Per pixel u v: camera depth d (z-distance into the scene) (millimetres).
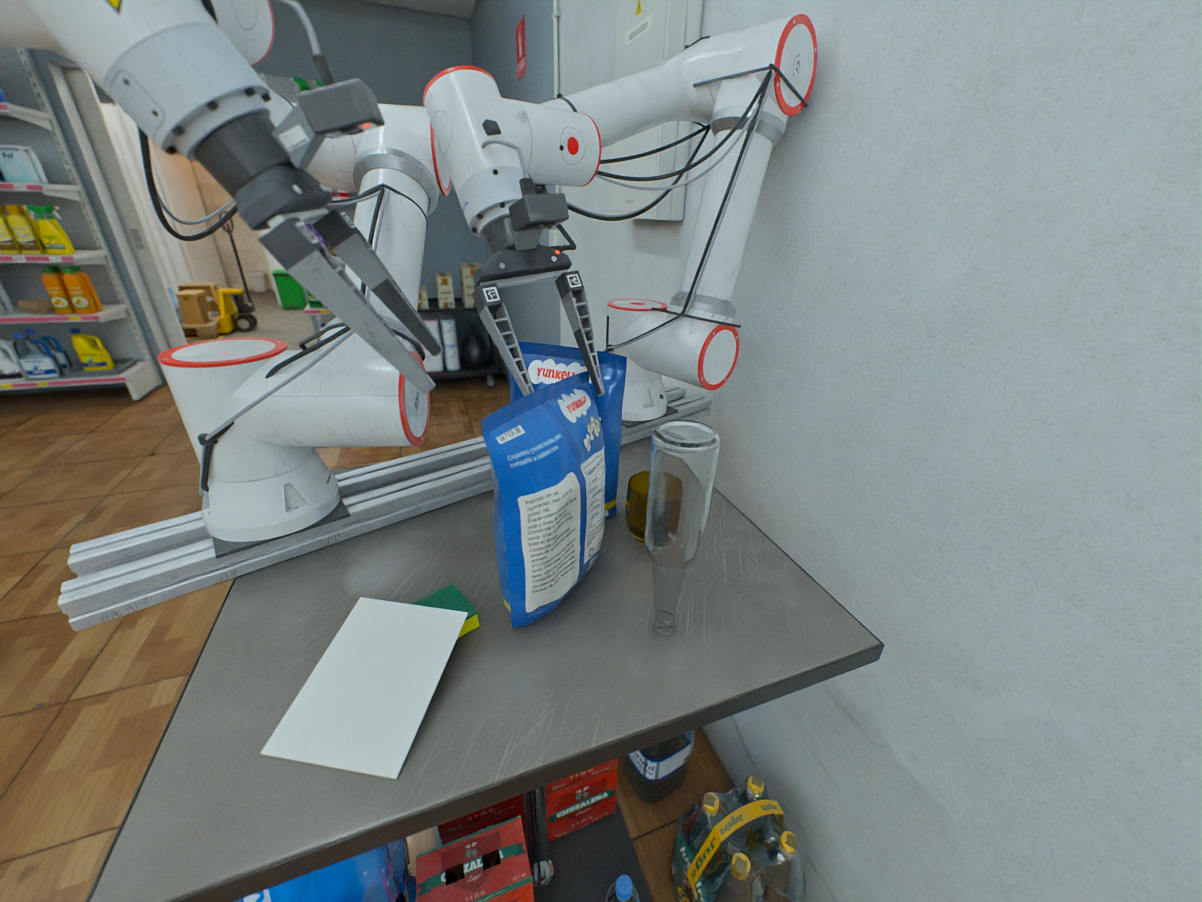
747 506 1058
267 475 562
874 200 675
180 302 4832
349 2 3244
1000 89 518
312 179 363
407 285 622
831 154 732
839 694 866
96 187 3191
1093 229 463
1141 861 491
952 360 603
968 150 555
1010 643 582
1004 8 506
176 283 6127
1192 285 408
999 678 599
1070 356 492
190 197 6369
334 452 2877
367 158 655
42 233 2899
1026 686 571
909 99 611
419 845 1134
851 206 711
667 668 487
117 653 1572
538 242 510
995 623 595
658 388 953
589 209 1739
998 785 618
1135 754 484
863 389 733
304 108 310
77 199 3109
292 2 295
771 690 478
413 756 400
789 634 533
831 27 704
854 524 783
